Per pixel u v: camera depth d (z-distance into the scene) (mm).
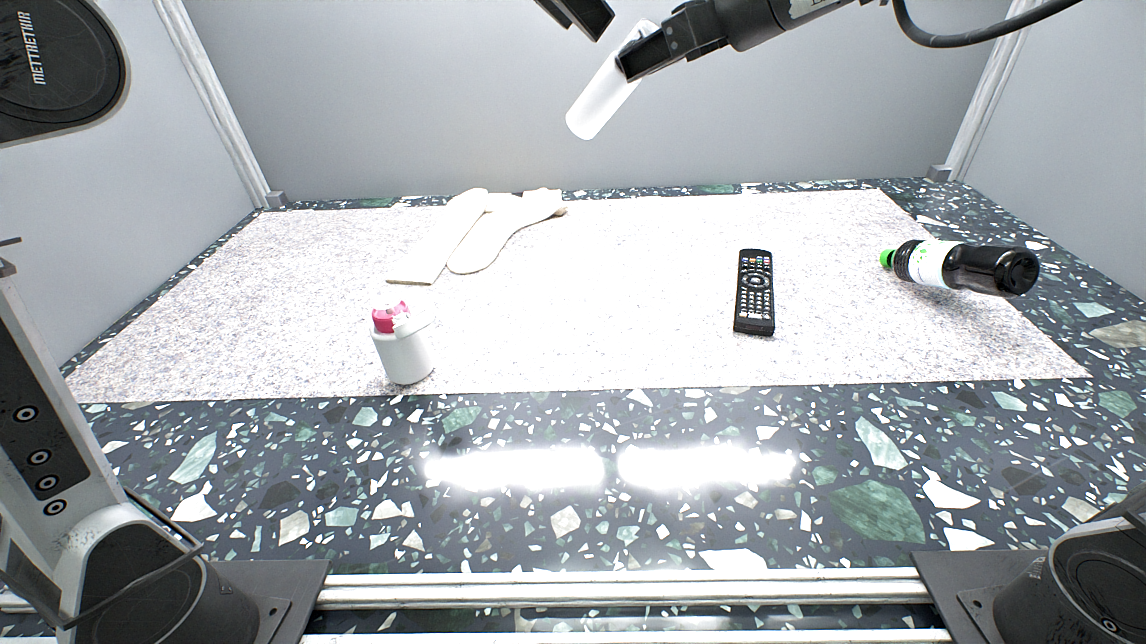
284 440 552
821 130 980
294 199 1080
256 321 732
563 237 895
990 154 937
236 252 905
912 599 388
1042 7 206
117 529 252
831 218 907
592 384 598
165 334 717
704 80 925
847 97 941
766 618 388
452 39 886
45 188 659
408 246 894
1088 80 746
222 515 481
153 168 820
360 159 1023
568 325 692
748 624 386
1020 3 827
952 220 883
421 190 1064
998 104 915
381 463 522
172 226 853
